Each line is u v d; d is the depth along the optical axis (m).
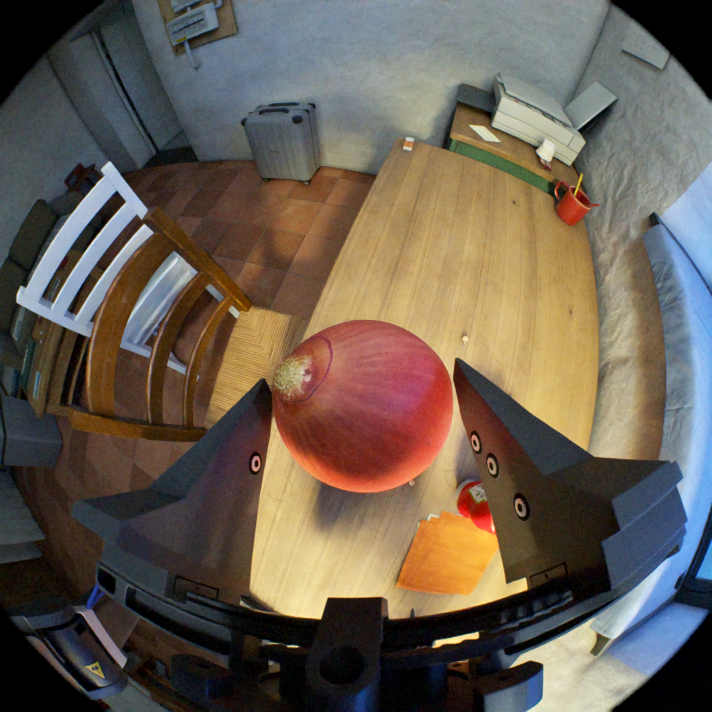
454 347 0.457
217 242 1.389
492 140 0.555
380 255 0.499
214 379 1.199
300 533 0.382
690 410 0.159
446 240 0.511
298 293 1.300
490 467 0.073
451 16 0.355
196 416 1.155
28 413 0.802
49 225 0.996
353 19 0.476
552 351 0.456
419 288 0.483
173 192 1.539
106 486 1.028
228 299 0.686
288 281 1.317
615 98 0.220
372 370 0.083
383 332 0.095
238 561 0.067
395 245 0.505
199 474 0.060
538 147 0.550
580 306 0.482
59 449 1.028
